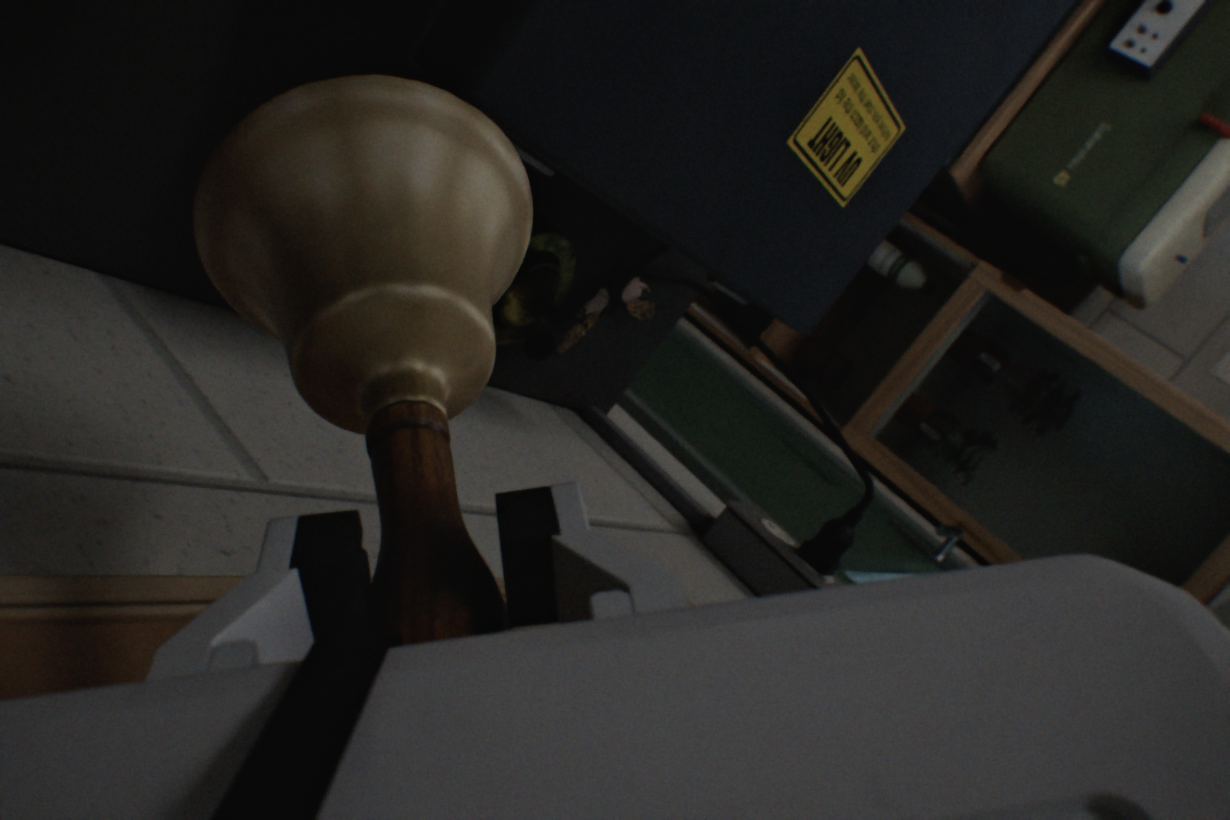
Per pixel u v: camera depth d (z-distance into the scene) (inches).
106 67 16.79
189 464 15.43
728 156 20.27
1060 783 4.15
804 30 19.31
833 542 29.57
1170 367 88.11
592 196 27.72
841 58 20.81
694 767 4.29
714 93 18.64
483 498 22.16
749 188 21.58
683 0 16.50
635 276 31.72
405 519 7.26
